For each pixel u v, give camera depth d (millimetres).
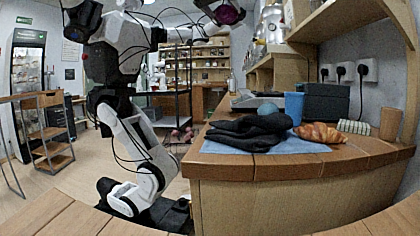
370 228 53
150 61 5629
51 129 1400
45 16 1543
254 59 1686
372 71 369
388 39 280
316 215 263
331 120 468
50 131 1319
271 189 261
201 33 842
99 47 497
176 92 2451
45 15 1534
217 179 257
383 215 56
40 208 61
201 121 3638
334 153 253
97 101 655
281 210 268
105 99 639
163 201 951
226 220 286
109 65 527
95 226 70
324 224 267
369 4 237
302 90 507
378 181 231
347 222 260
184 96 3506
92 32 411
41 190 867
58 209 70
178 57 3779
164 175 597
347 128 366
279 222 275
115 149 2137
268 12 965
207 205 283
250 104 661
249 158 266
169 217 786
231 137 341
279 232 281
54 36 1937
